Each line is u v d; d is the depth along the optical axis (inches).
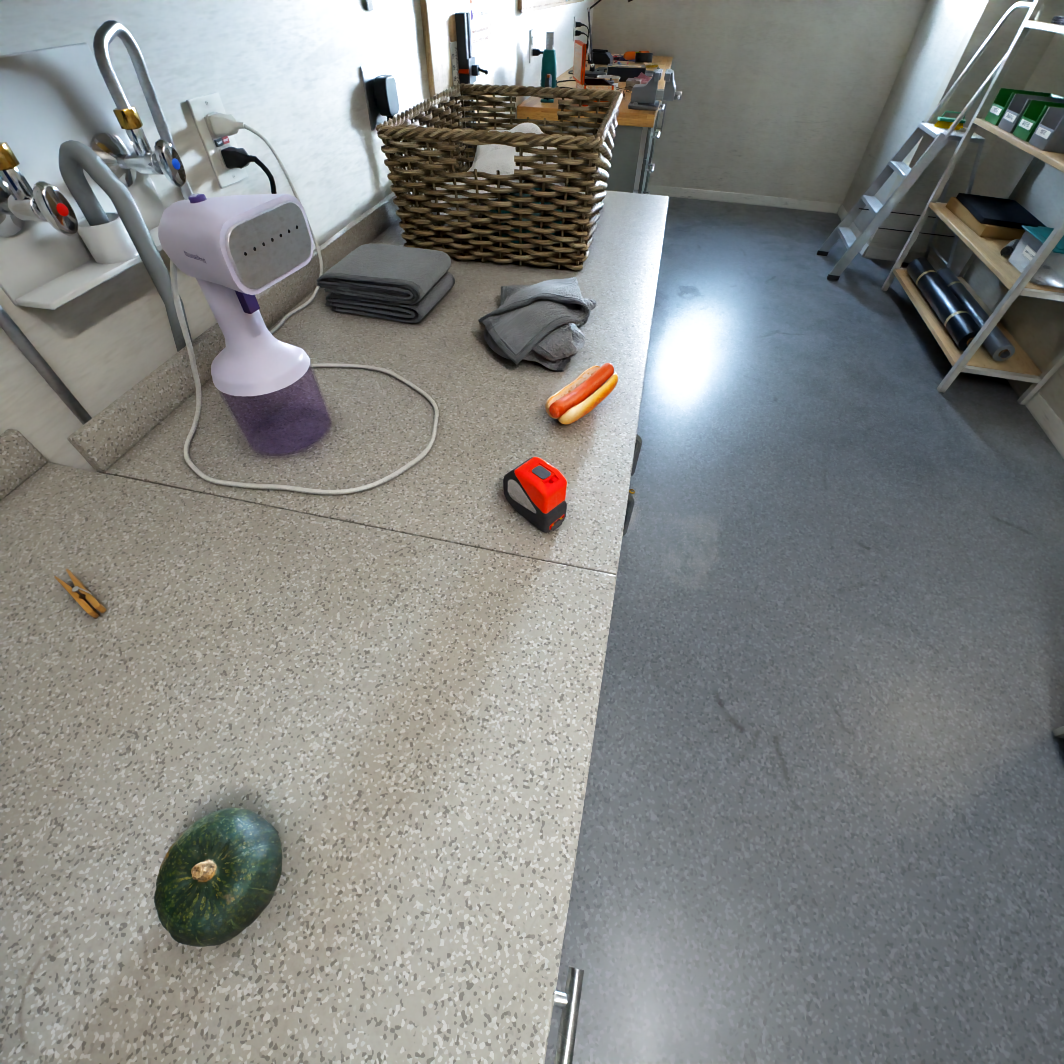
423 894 12.34
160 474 22.24
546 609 17.86
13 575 18.51
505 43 72.30
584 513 20.94
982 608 58.75
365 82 41.35
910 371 93.40
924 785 45.84
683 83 139.45
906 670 53.49
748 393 87.58
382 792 13.88
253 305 18.85
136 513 20.67
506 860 12.85
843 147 141.56
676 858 42.06
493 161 36.00
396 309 30.84
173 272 18.63
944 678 52.88
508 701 15.64
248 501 21.27
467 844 13.08
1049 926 38.62
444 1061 10.36
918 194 117.77
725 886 40.74
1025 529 67.22
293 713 15.29
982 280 104.28
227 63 28.41
